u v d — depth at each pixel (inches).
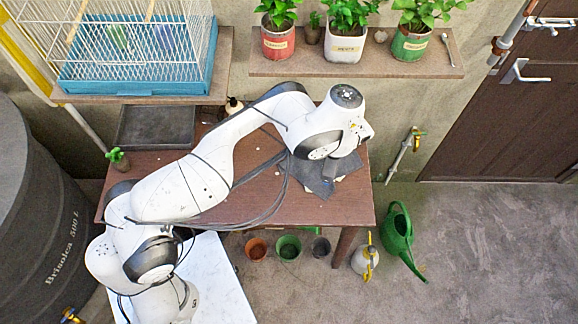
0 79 60.05
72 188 63.35
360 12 40.50
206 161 27.65
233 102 55.25
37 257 51.82
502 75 58.23
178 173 26.99
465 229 84.94
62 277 58.96
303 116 29.88
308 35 46.76
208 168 27.38
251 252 81.96
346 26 43.07
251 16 48.91
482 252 82.34
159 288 38.28
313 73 45.98
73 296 64.06
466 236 84.13
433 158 80.60
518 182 90.89
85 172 88.00
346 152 34.14
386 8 47.62
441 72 46.05
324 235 84.13
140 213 26.45
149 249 27.35
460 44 52.69
